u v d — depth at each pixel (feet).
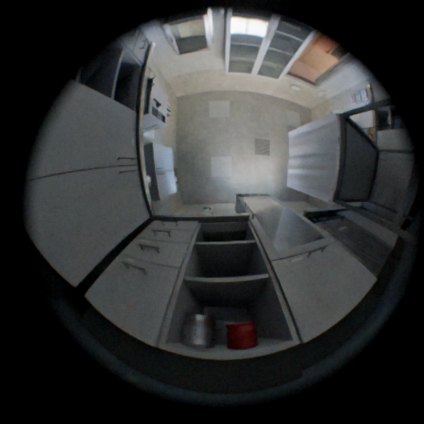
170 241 1.689
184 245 1.605
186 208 8.706
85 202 0.633
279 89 4.024
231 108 6.029
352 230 1.352
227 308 1.745
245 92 5.178
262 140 7.204
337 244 1.172
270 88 4.195
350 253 0.878
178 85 3.822
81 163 0.478
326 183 2.071
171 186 5.420
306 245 1.418
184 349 0.287
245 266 2.129
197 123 6.631
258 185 9.002
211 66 2.503
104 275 0.666
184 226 2.206
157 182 3.985
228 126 6.813
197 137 7.195
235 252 1.901
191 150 7.678
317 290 0.638
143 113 1.498
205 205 6.244
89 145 0.521
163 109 2.133
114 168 1.151
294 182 3.837
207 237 2.751
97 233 0.820
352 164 1.399
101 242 0.869
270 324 0.682
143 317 0.438
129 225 1.622
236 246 1.829
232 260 2.013
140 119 1.362
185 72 2.705
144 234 1.826
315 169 2.442
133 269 0.961
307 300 0.586
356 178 1.559
